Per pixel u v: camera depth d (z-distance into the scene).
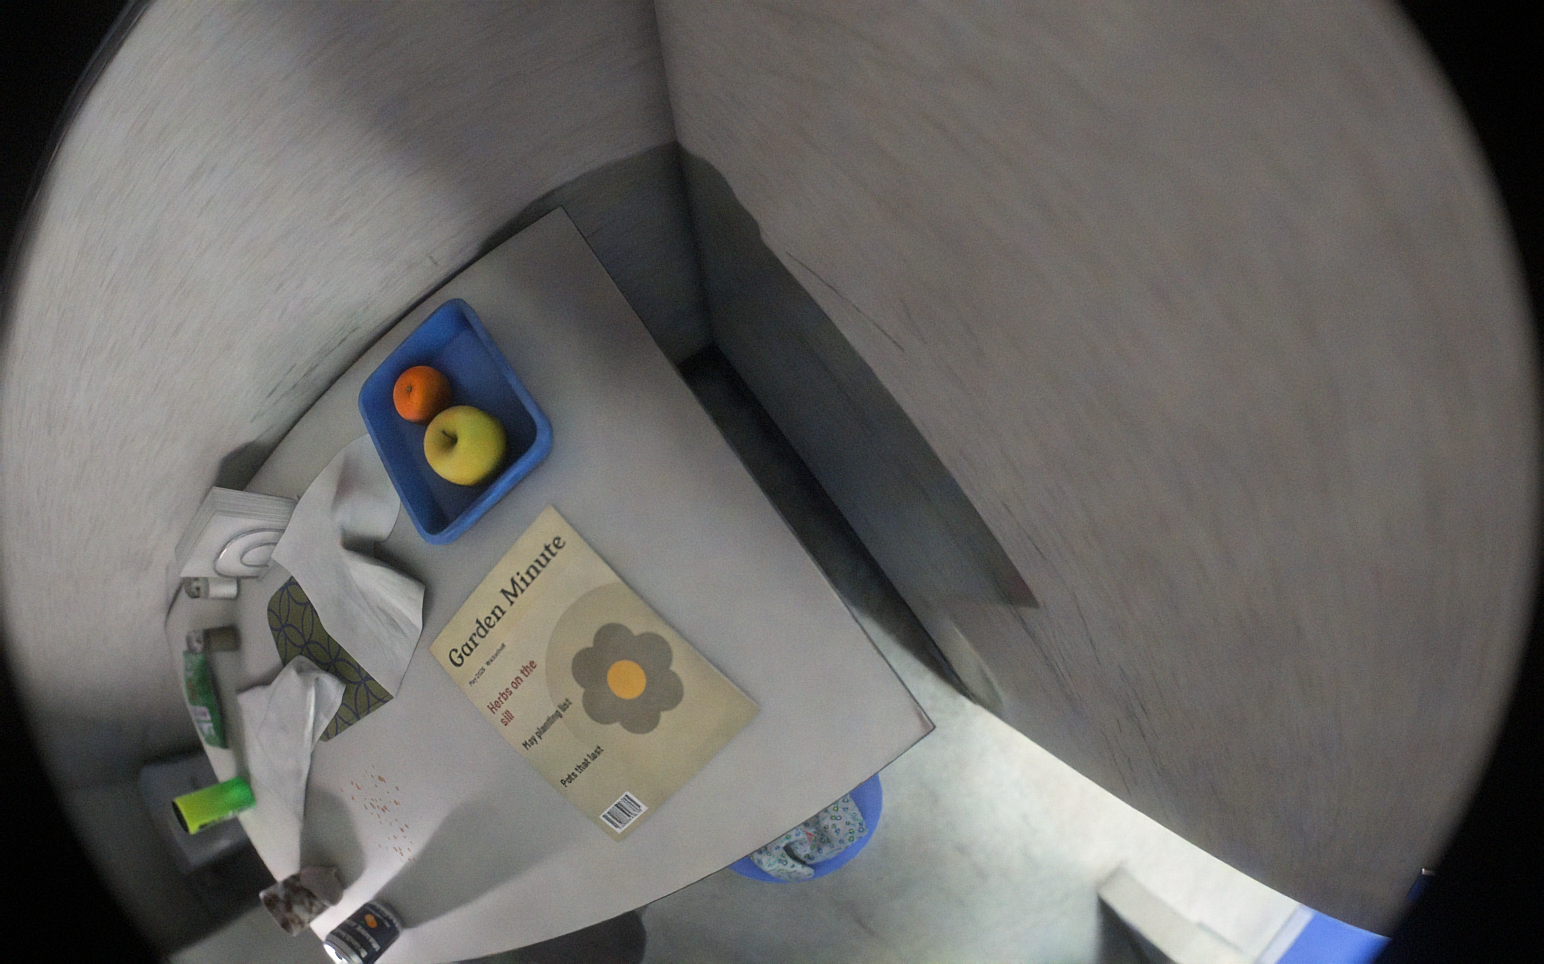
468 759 0.330
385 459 0.338
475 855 0.307
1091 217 0.154
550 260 0.428
